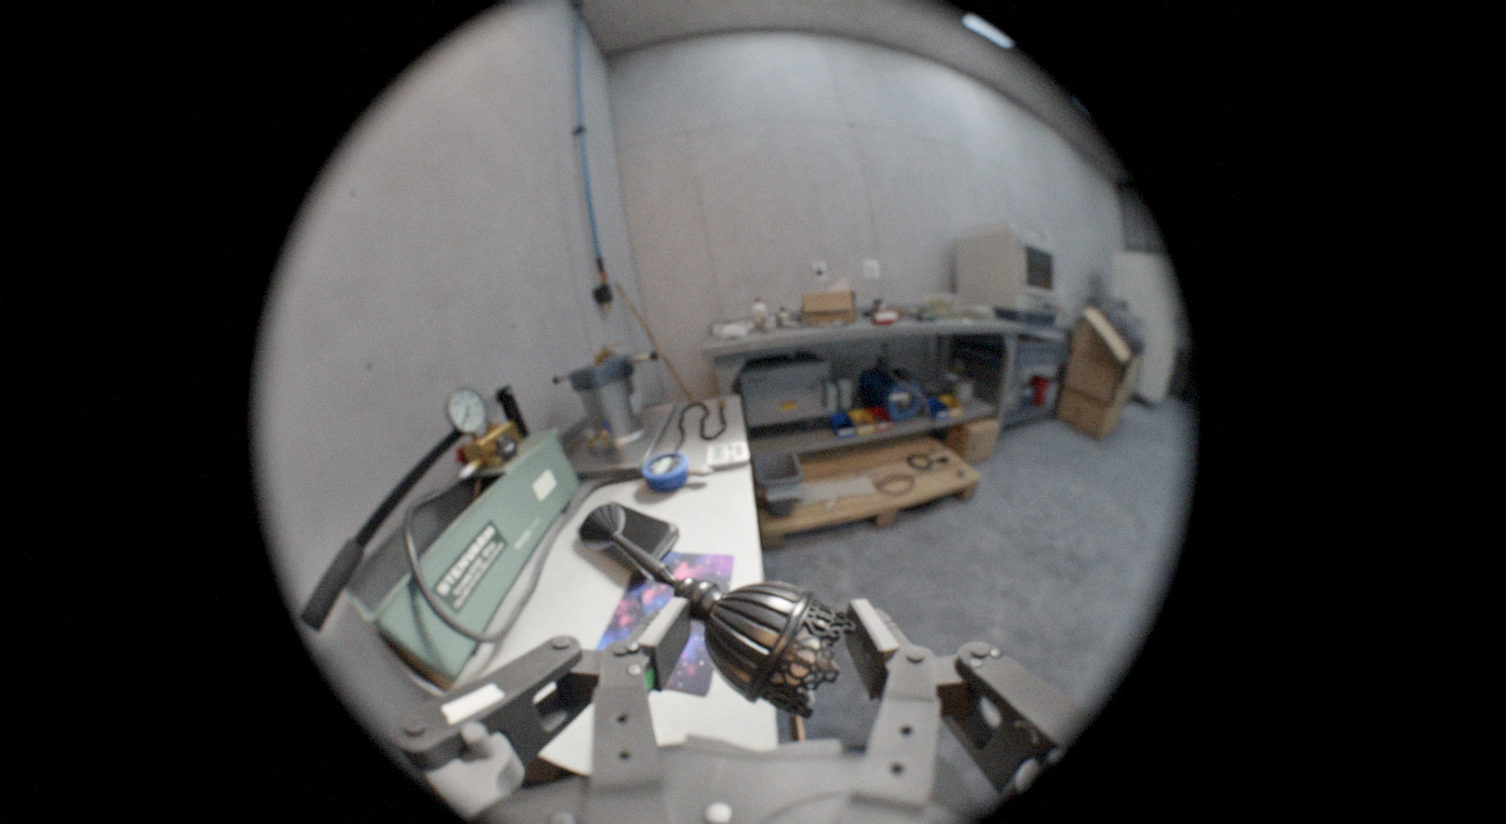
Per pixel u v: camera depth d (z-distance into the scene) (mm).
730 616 81
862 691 437
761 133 1133
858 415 1313
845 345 1754
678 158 1226
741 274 1580
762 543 1009
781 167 1247
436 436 319
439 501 272
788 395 1193
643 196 1343
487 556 233
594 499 462
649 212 1395
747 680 62
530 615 227
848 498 1025
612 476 530
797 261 1530
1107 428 715
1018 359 1012
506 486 299
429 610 127
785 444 1270
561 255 758
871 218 1356
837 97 926
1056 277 771
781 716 430
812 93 934
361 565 107
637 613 238
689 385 1902
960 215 1227
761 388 1182
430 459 225
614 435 648
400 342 238
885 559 834
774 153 1201
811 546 995
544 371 682
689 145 1182
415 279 247
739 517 369
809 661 61
